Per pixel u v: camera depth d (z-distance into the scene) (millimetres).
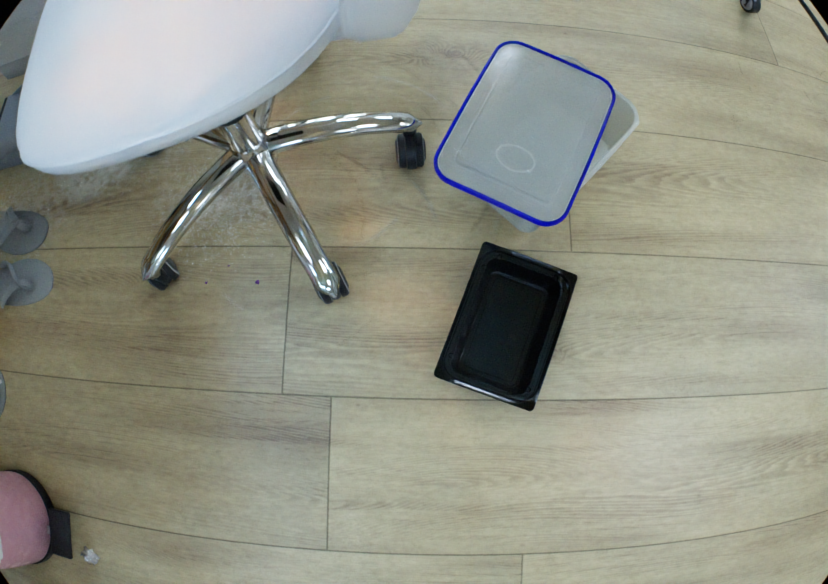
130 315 859
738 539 763
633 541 771
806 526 759
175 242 765
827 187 906
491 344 841
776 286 860
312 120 779
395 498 793
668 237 881
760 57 977
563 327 849
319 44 428
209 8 412
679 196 898
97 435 814
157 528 780
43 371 838
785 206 895
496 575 764
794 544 752
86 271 878
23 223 876
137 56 398
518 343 841
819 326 842
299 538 780
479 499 791
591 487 792
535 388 786
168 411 824
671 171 909
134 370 839
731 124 934
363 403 826
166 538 777
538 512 785
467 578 764
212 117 400
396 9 316
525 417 818
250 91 403
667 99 944
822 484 775
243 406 825
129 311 861
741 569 749
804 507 768
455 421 818
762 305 852
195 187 758
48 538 740
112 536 775
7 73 967
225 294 866
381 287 866
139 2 418
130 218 899
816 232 883
